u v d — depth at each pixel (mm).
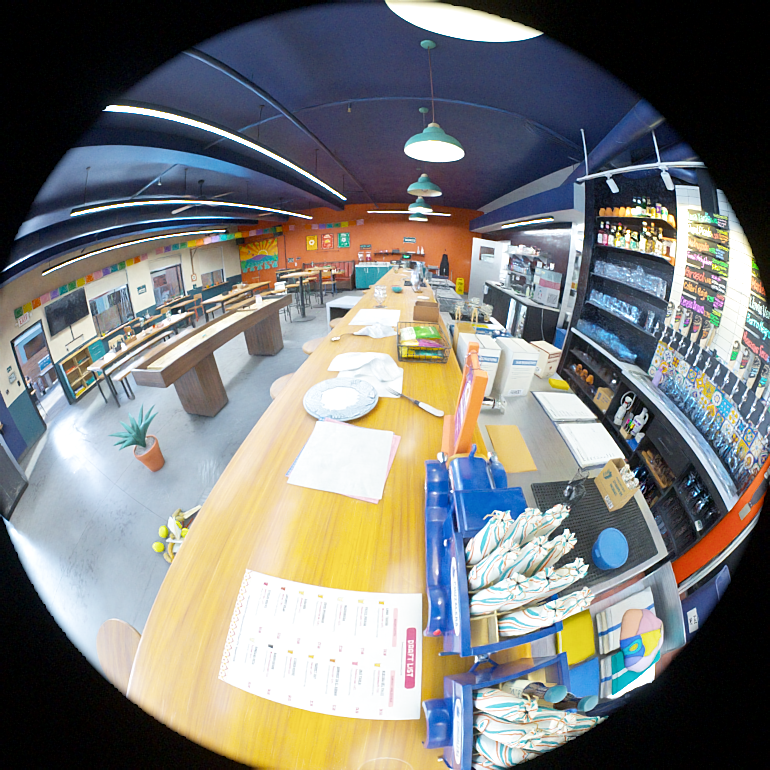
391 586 289
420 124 1625
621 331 1656
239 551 312
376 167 3312
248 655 161
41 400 2183
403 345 864
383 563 322
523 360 906
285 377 1437
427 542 330
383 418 631
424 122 1565
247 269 8456
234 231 7325
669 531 583
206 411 2201
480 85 684
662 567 239
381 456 517
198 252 5897
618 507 445
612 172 721
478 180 3457
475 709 69
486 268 6009
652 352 1228
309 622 229
